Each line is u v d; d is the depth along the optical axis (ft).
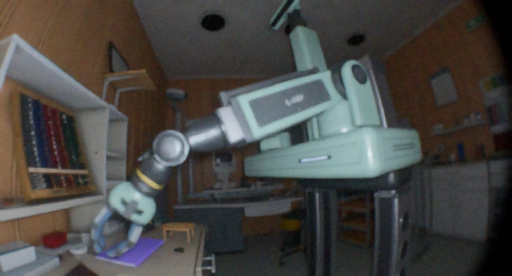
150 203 0.988
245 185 7.482
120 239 2.123
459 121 4.024
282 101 1.121
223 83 9.844
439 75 4.694
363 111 1.071
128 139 4.710
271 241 7.336
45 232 1.566
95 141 2.367
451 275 1.926
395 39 6.155
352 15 5.294
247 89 1.228
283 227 6.877
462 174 3.203
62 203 1.397
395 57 6.882
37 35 1.486
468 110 3.602
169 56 7.703
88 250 1.612
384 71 1.591
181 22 5.756
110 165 2.976
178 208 6.572
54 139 1.752
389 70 7.414
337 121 1.201
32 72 1.230
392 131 0.924
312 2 4.966
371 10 4.867
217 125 1.051
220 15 5.510
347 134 0.989
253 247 6.886
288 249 6.305
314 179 2.213
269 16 5.723
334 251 2.237
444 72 4.436
